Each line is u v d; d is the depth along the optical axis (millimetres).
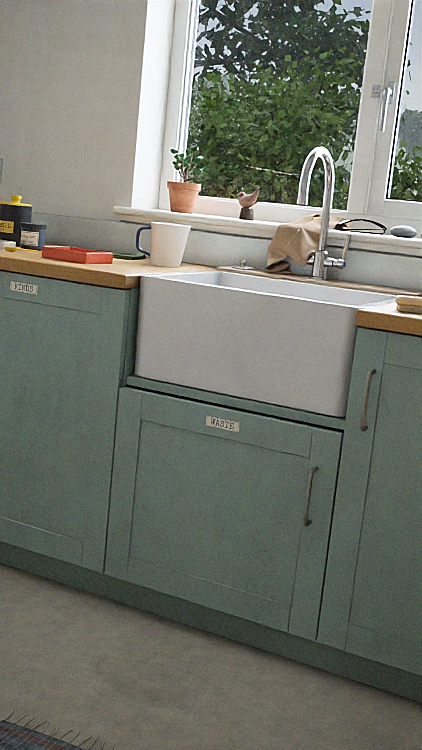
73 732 1908
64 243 3092
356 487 2091
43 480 2507
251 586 2252
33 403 2490
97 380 2380
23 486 2541
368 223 2809
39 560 2639
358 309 2079
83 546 2467
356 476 2087
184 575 2332
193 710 2034
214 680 2169
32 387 2484
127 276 2299
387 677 2193
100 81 2988
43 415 2479
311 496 2144
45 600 2494
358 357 2051
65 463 2465
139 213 2942
